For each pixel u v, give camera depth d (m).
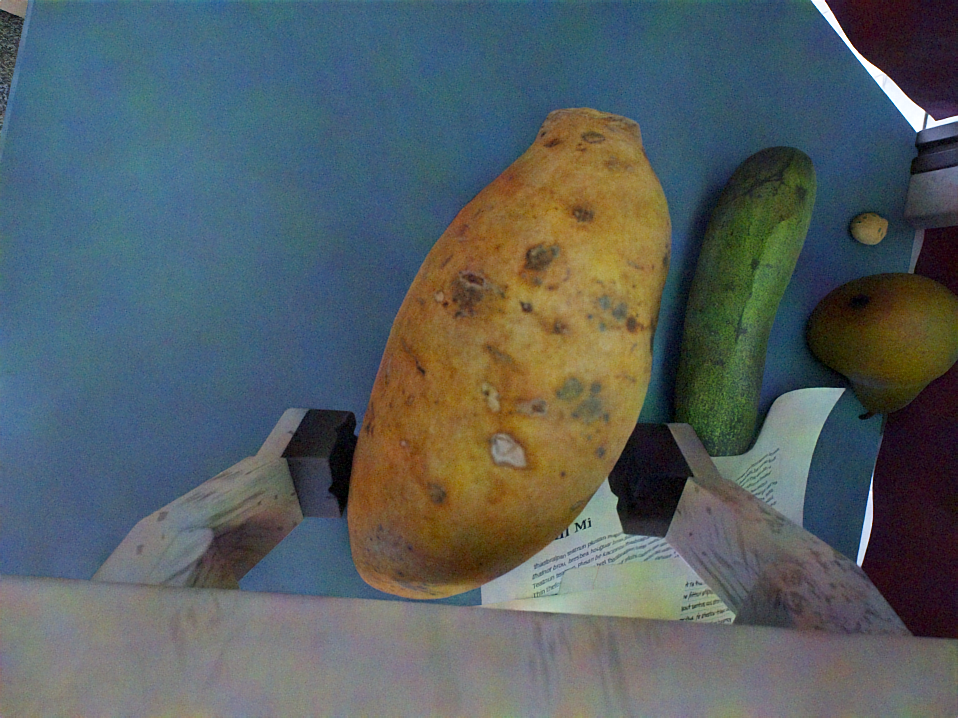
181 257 0.127
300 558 0.151
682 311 0.243
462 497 0.068
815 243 0.311
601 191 0.069
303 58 0.138
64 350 0.116
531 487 0.068
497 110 0.174
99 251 0.118
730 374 0.210
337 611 0.050
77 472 0.119
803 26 0.280
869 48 0.314
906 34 0.298
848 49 0.311
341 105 0.145
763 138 0.268
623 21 0.204
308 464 0.084
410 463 0.071
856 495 0.384
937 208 0.365
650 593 0.246
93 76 0.114
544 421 0.066
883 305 0.261
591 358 0.067
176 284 0.127
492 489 0.068
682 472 0.079
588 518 0.212
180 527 0.068
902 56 0.321
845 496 0.373
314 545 0.153
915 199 0.378
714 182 0.248
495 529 0.069
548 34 0.184
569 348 0.067
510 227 0.070
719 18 0.238
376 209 0.154
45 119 0.110
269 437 0.088
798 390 0.291
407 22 0.154
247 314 0.136
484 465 0.068
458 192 0.169
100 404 0.120
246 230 0.134
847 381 0.356
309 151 0.141
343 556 0.158
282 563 0.148
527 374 0.067
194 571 0.063
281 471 0.083
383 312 0.158
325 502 0.090
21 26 0.635
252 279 0.136
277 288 0.140
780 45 0.269
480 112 0.171
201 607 0.051
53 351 0.115
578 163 0.071
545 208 0.070
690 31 0.227
